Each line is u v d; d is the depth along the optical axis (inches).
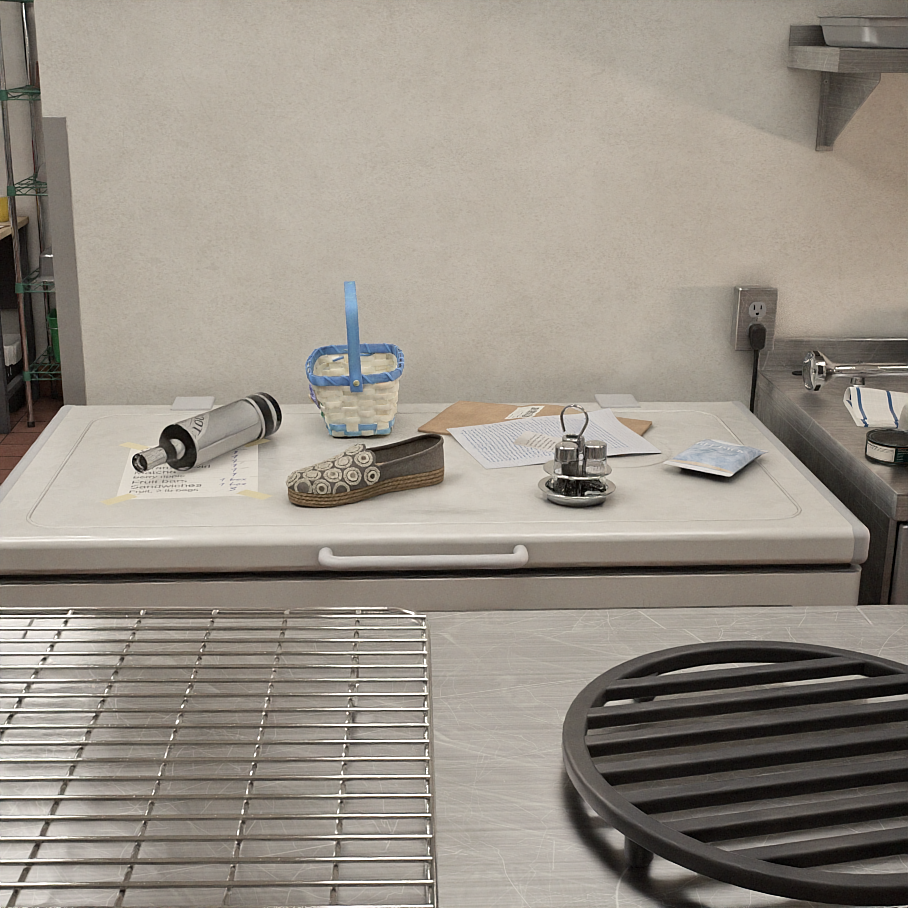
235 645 24.55
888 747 20.22
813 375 94.03
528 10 92.64
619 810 18.24
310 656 24.16
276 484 79.41
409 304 98.20
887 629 25.53
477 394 100.54
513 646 24.65
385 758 19.50
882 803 18.51
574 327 99.49
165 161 94.09
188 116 93.29
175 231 95.57
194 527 72.53
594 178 96.34
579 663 24.02
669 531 73.00
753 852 17.38
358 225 96.26
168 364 98.38
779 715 20.84
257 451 85.34
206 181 94.68
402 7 92.06
